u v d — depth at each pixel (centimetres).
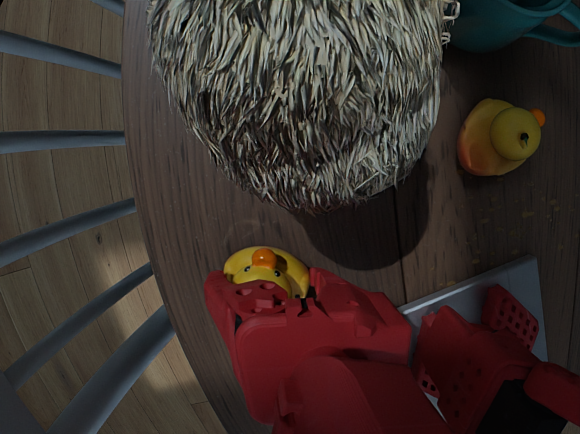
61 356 42.9
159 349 18.8
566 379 12.4
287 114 6.1
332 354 9.4
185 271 14.2
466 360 14.8
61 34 25.4
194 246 14.3
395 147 9.2
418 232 21.6
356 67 6.3
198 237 14.3
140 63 9.5
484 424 13.4
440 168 21.1
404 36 6.7
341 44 5.8
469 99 20.6
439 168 21.0
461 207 22.7
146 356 16.7
